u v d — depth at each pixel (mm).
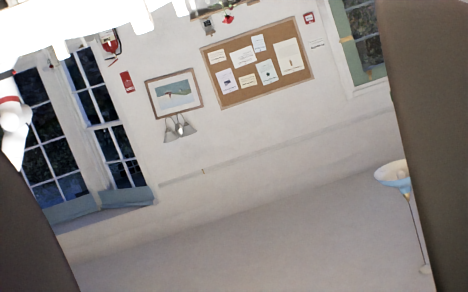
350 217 4592
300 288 3822
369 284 3577
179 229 5617
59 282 74
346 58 5325
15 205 68
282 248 4485
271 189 5608
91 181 6049
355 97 5383
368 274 3693
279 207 5308
